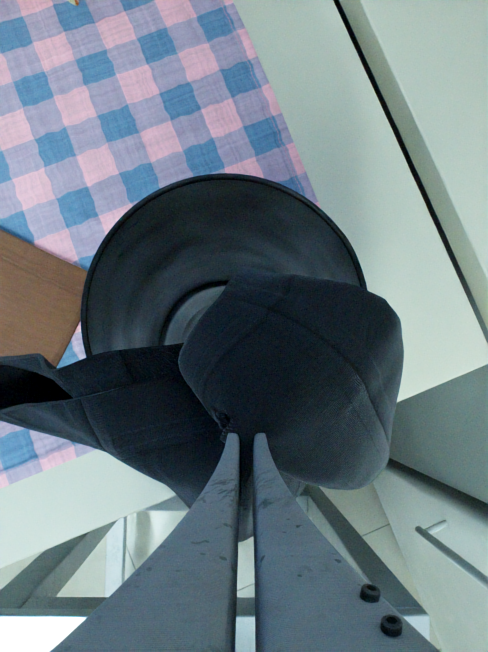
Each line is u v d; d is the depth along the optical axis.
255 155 0.404
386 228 0.404
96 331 0.200
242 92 0.409
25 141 0.397
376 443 0.213
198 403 0.186
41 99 0.400
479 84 0.421
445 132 0.415
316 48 0.419
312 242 0.224
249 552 1.236
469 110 0.418
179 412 0.181
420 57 0.422
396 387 0.217
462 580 0.811
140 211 0.195
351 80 0.417
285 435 0.167
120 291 0.233
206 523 0.107
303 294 0.189
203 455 0.171
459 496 0.731
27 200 0.391
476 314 0.488
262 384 0.168
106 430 0.181
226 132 0.405
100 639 0.074
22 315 0.378
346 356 0.180
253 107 0.407
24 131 0.397
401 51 0.422
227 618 0.081
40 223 0.391
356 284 0.197
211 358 0.175
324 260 0.227
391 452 0.990
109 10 0.413
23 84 0.403
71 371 0.183
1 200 0.389
